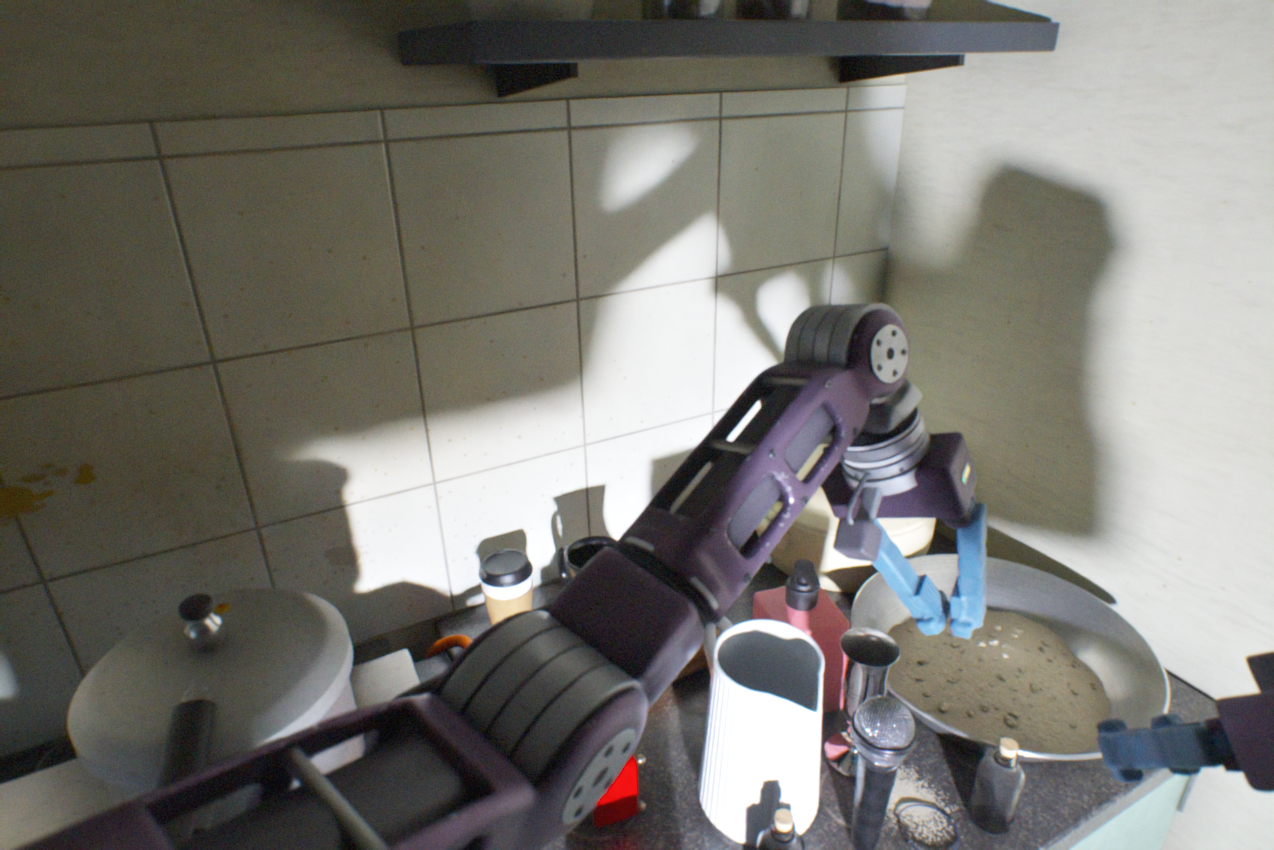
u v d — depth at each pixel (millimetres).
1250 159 722
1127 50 796
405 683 774
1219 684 853
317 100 735
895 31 736
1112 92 818
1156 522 877
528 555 1045
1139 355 854
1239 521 799
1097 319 887
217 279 746
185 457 792
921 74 1028
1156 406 849
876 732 625
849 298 1148
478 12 665
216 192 718
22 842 622
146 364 744
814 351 510
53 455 735
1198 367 802
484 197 839
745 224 1012
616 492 1076
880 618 951
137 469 774
